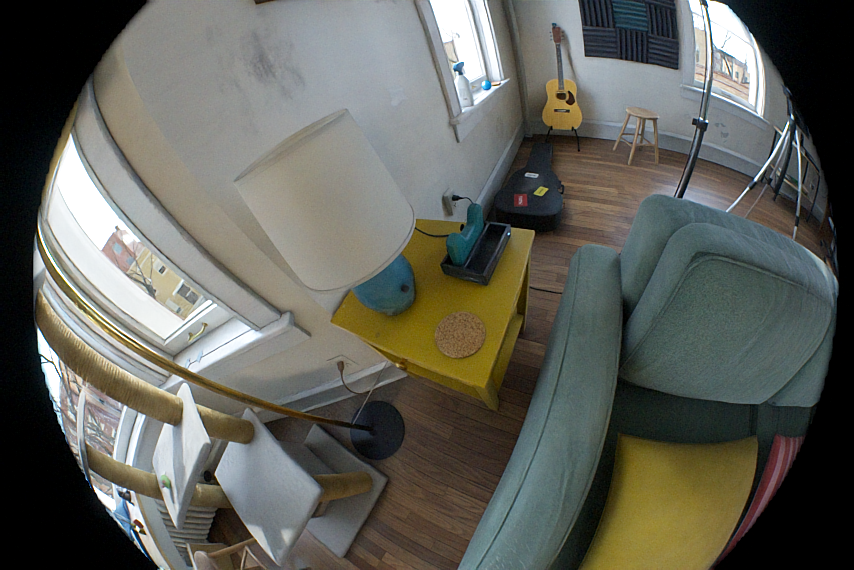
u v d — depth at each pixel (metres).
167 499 0.196
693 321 0.217
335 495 0.529
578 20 1.064
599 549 0.180
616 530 0.186
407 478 0.743
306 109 0.405
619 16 0.825
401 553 0.538
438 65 0.733
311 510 0.401
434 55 0.700
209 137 0.259
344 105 0.484
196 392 0.669
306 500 0.416
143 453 0.396
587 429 0.273
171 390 0.580
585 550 0.222
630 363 0.357
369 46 0.469
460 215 1.209
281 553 0.303
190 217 0.298
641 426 0.340
